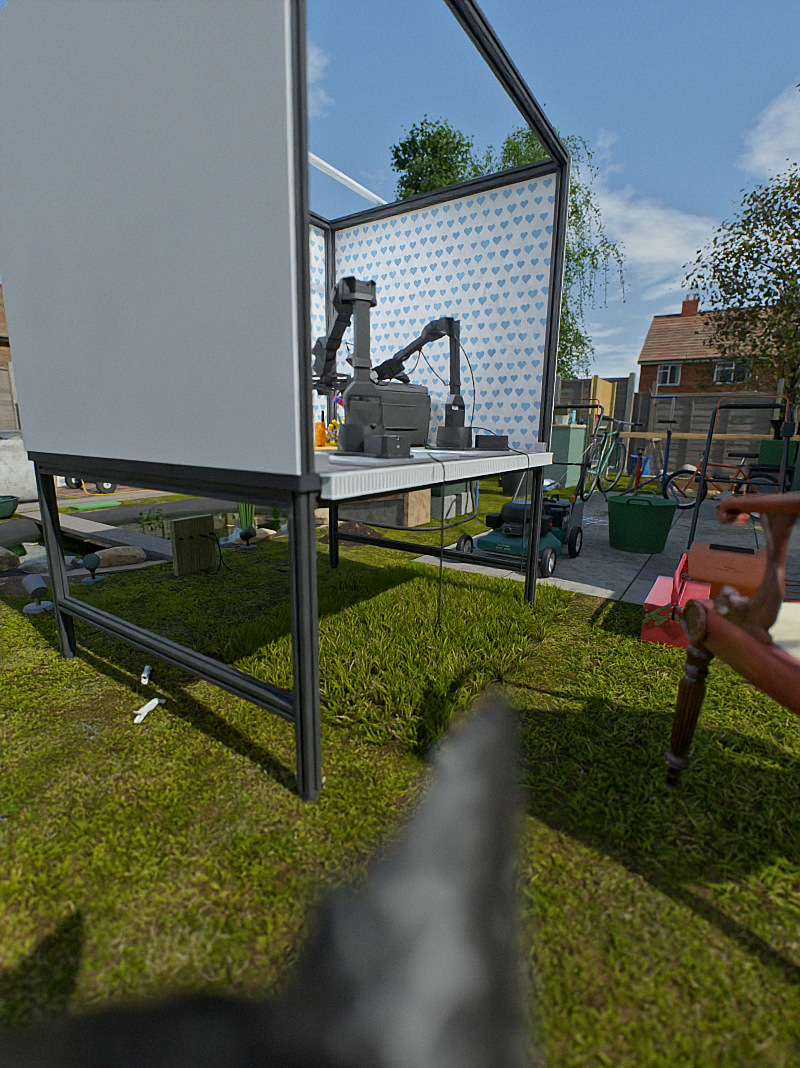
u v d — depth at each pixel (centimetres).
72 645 167.0
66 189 114.0
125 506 474.6
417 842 12.9
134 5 90.6
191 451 103.4
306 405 87.3
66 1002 67.0
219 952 74.2
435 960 11.5
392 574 255.2
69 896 82.5
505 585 237.9
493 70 131.9
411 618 195.8
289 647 168.9
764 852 93.4
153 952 73.6
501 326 206.1
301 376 84.7
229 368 92.4
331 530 274.3
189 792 106.4
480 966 11.7
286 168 77.1
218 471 100.4
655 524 318.1
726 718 136.0
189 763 116.3
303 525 91.3
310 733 100.9
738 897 83.9
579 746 123.6
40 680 152.3
